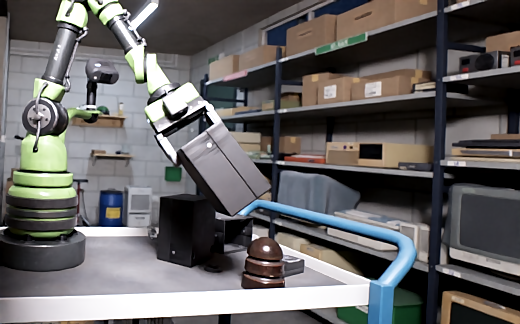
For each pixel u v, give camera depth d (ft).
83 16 2.481
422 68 7.711
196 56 18.256
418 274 7.587
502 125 6.311
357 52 8.241
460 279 6.830
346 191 8.427
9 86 17.289
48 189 2.388
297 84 9.748
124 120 18.266
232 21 13.508
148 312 1.817
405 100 6.420
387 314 1.973
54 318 1.736
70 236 2.541
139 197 17.441
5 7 12.313
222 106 15.973
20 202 2.359
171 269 2.430
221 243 2.830
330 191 8.367
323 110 8.503
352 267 8.254
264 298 1.930
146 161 18.463
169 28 14.687
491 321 5.002
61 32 2.495
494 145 5.128
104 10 2.420
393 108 7.548
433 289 5.694
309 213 2.843
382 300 1.968
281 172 9.413
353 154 7.392
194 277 2.293
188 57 18.866
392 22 6.655
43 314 1.727
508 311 4.877
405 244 2.072
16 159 17.349
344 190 8.420
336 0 10.223
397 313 6.471
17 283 2.073
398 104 6.946
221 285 2.172
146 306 1.815
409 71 7.275
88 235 3.246
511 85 5.658
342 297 2.017
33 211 2.346
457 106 6.803
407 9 6.647
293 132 11.476
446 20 5.742
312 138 10.703
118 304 1.790
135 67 2.357
